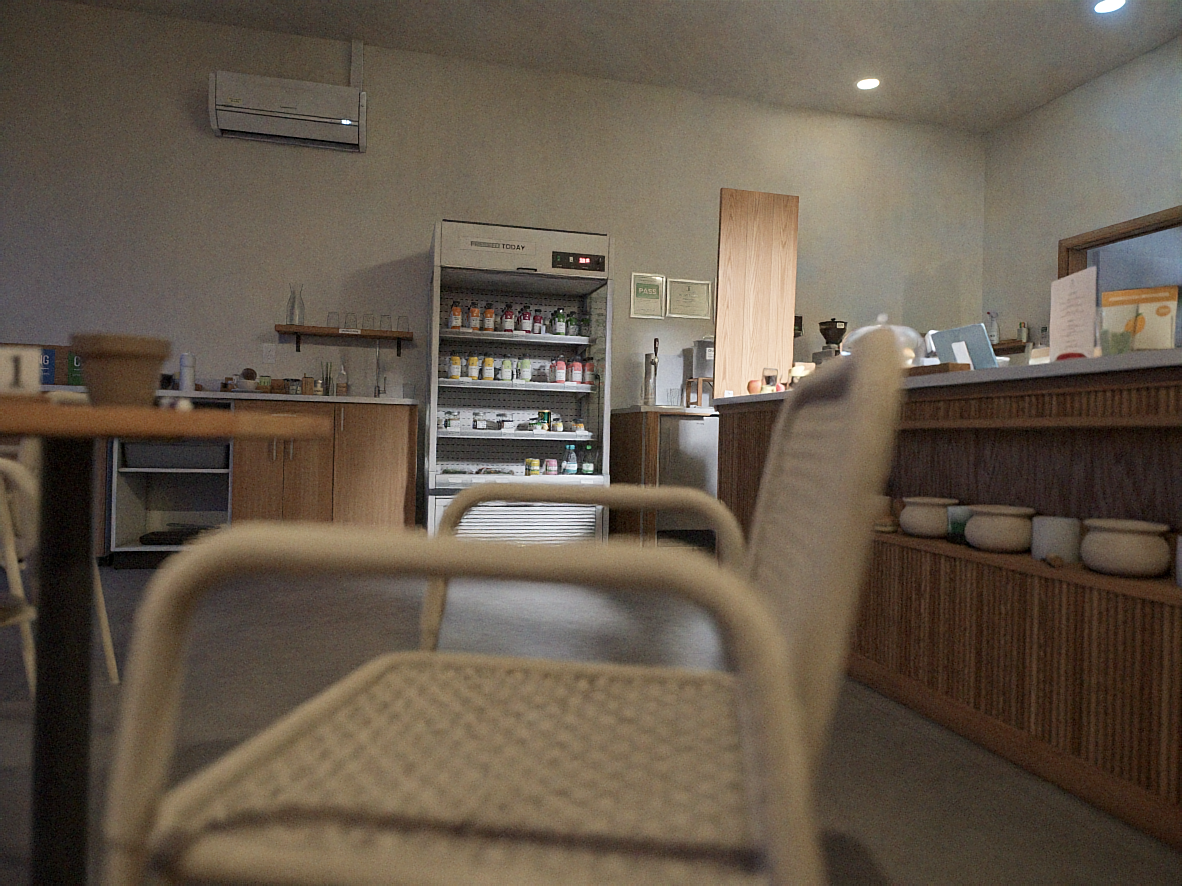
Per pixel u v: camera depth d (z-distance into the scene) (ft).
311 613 10.185
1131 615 4.987
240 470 13.235
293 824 1.872
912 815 5.020
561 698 2.843
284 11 14.236
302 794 2.030
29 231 13.976
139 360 3.220
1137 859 4.547
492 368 14.378
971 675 6.325
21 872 4.134
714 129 17.218
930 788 5.423
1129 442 5.739
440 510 13.426
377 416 13.785
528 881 1.585
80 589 3.038
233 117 14.242
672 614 10.650
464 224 13.571
